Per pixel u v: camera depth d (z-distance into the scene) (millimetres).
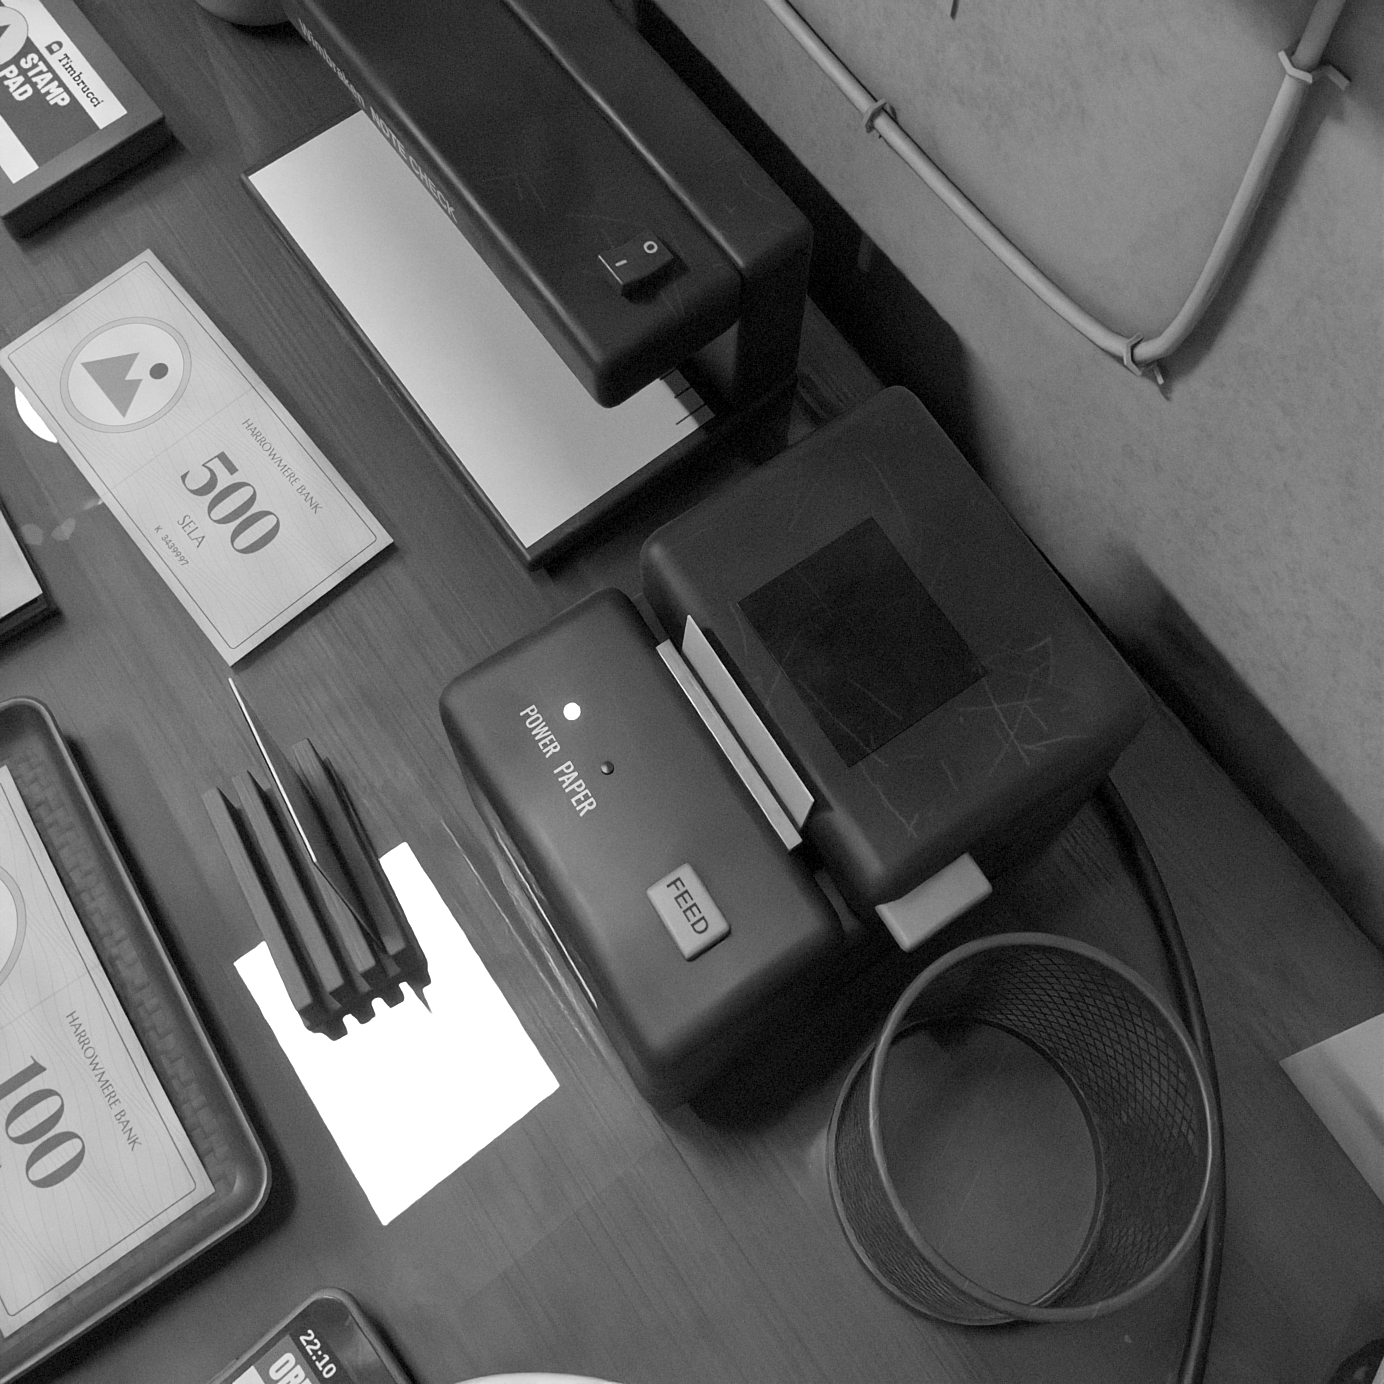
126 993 424
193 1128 410
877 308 516
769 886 352
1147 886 436
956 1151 411
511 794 361
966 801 348
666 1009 341
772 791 365
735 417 491
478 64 452
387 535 483
